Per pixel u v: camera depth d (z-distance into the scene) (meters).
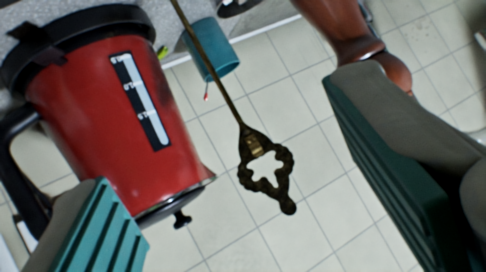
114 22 0.497
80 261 0.094
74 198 0.110
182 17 0.475
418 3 1.048
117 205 0.119
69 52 0.484
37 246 0.099
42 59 0.448
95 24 0.484
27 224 0.482
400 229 0.085
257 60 0.847
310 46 0.901
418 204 0.061
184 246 0.701
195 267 0.698
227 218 0.738
